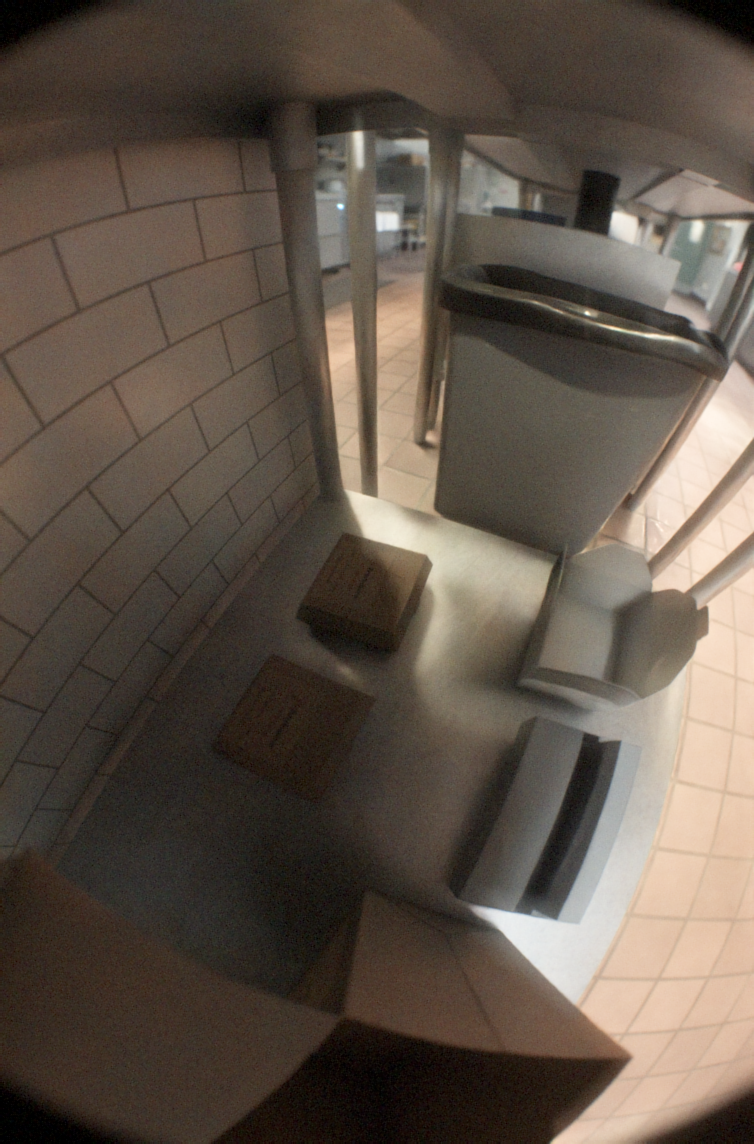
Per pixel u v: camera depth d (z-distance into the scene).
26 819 0.291
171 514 0.428
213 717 0.464
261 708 0.403
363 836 0.378
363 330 0.573
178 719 0.459
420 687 0.493
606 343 0.451
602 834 0.317
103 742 0.420
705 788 0.557
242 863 0.350
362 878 0.345
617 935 0.396
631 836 0.351
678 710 0.450
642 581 0.446
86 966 0.079
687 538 0.621
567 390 0.572
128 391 0.298
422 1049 0.172
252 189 0.262
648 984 0.301
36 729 0.307
